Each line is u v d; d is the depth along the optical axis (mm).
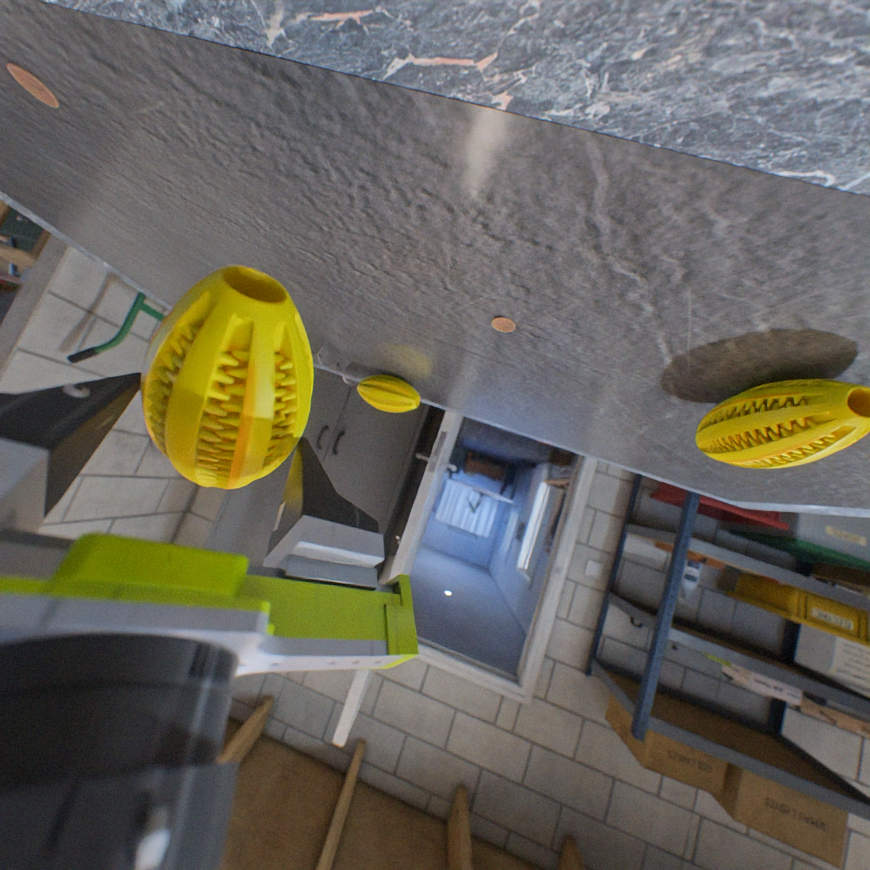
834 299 173
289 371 128
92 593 63
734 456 264
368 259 281
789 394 223
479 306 292
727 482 533
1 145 305
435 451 1124
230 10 142
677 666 1702
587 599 1782
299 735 1779
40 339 1108
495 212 193
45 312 1098
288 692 1818
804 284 171
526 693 1719
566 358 327
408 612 132
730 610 1724
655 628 1344
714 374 270
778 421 225
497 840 1638
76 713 54
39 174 333
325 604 113
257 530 1546
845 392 201
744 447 252
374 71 145
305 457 152
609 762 1657
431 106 150
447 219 210
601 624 1738
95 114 227
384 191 206
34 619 56
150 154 247
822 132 116
